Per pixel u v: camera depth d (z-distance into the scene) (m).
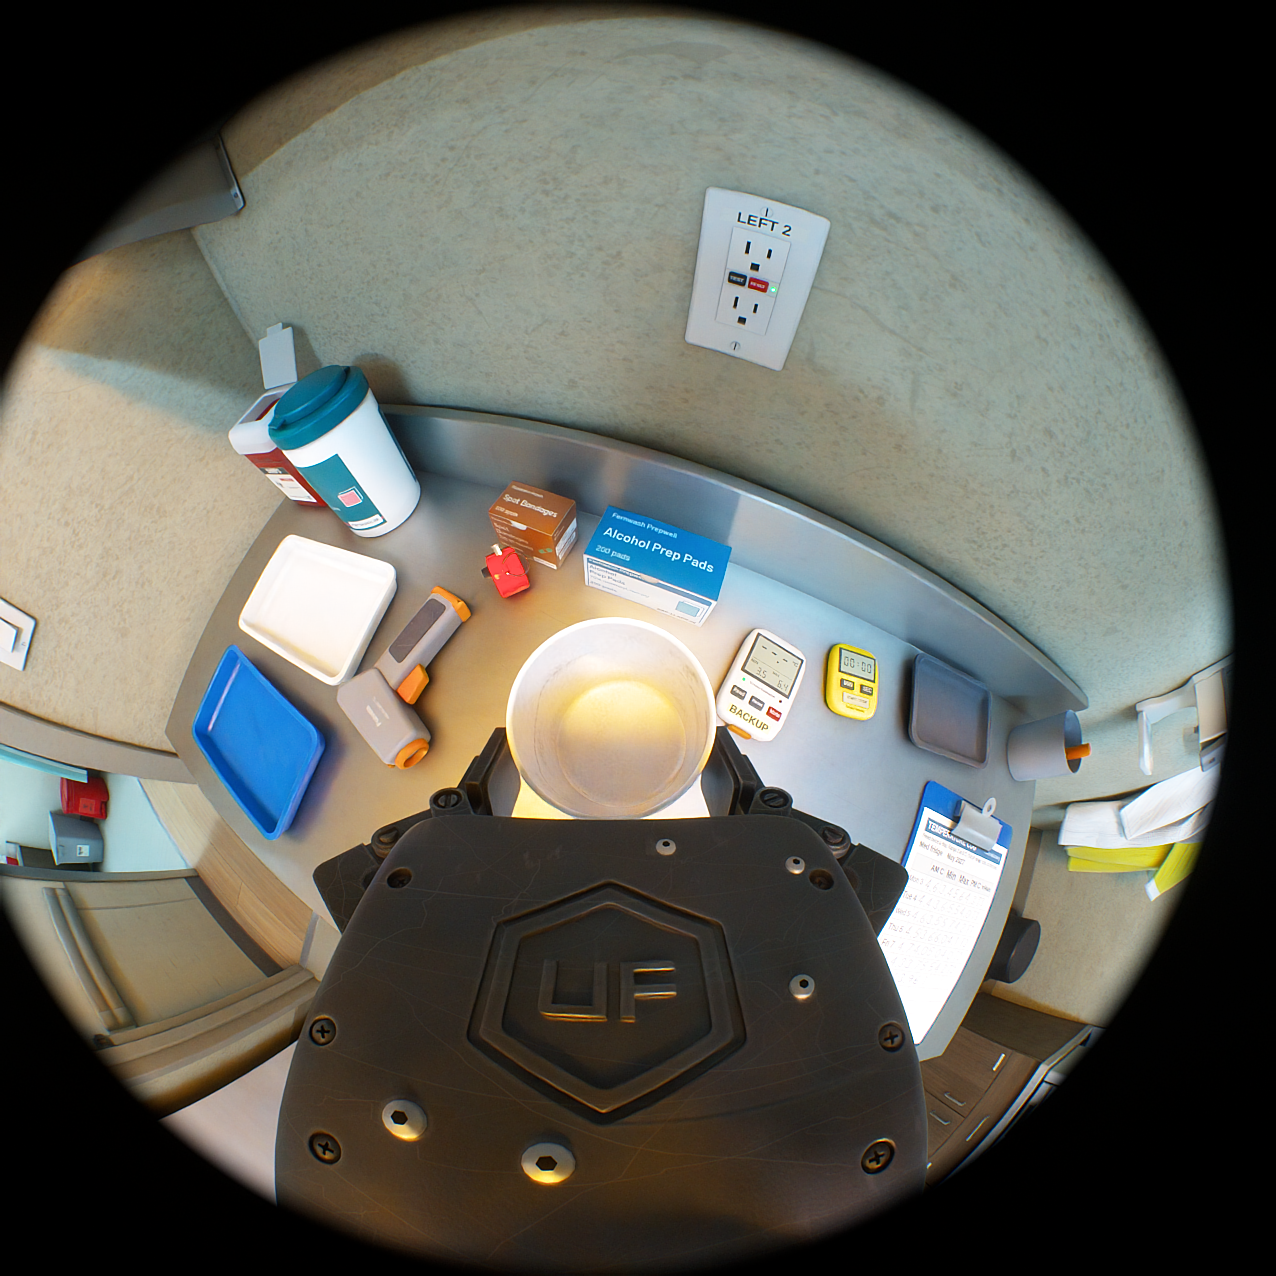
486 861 0.063
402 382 0.320
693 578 0.299
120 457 0.162
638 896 0.056
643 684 0.219
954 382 0.122
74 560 0.137
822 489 0.263
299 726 0.312
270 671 0.338
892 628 0.326
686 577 0.299
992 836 0.230
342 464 0.282
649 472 0.302
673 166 0.086
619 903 0.054
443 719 0.319
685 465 0.287
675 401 0.253
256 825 0.252
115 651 0.227
